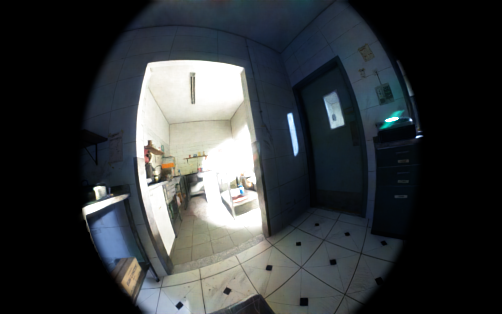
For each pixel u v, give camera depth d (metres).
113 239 0.380
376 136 0.694
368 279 0.252
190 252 1.020
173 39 0.760
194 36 0.898
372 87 0.611
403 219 0.277
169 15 0.557
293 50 1.445
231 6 0.732
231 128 5.049
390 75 0.370
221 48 1.090
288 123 1.546
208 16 0.801
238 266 0.833
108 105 0.435
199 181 4.181
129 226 0.516
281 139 1.438
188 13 0.654
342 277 0.403
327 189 1.492
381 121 0.554
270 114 1.380
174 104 2.635
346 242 0.694
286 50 1.577
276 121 1.422
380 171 0.533
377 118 0.652
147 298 0.286
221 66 1.138
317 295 0.375
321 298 0.340
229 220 1.860
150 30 0.566
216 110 3.833
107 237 0.341
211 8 0.697
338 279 0.408
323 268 0.569
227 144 4.901
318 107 1.454
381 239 0.438
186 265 0.800
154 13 0.419
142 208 0.617
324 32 0.845
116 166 0.510
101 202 0.235
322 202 1.584
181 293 0.465
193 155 3.976
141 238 0.560
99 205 0.215
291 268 0.697
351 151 1.091
